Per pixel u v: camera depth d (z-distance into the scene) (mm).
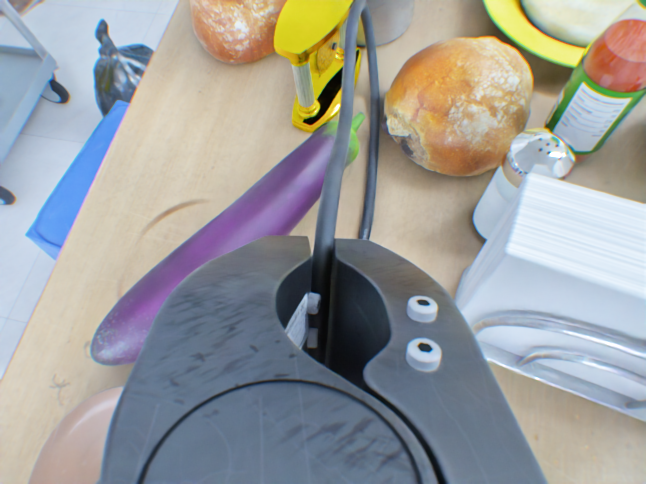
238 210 283
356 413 71
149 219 333
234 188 336
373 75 347
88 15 1524
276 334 88
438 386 78
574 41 342
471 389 77
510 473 63
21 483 270
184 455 63
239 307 96
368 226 305
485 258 214
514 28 347
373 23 353
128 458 62
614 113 263
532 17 354
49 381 293
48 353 300
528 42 340
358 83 364
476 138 283
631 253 160
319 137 298
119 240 328
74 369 294
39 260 1177
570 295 173
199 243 274
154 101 376
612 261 160
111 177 350
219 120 362
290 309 120
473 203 314
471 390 77
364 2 292
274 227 284
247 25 348
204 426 68
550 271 163
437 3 390
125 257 322
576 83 265
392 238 309
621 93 249
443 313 97
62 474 258
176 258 272
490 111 278
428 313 93
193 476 60
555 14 346
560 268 160
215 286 104
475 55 284
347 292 125
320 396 74
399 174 328
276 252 130
